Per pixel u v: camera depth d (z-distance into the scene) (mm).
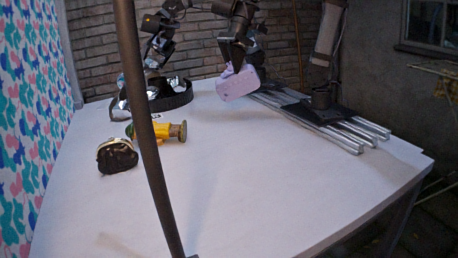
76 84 1072
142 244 383
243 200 478
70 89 1049
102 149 551
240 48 713
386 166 533
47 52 746
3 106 384
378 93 2040
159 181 240
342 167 550
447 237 1135
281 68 2333
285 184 514
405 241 1197
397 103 1874
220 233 404
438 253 1057
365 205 429
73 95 1082
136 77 197
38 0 662
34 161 495
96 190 520
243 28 695
